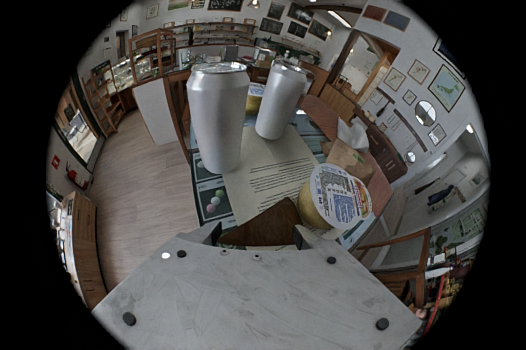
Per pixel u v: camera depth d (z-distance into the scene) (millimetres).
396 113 1041
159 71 578
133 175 994
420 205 1434
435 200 912
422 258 272
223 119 109
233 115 112
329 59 3491
